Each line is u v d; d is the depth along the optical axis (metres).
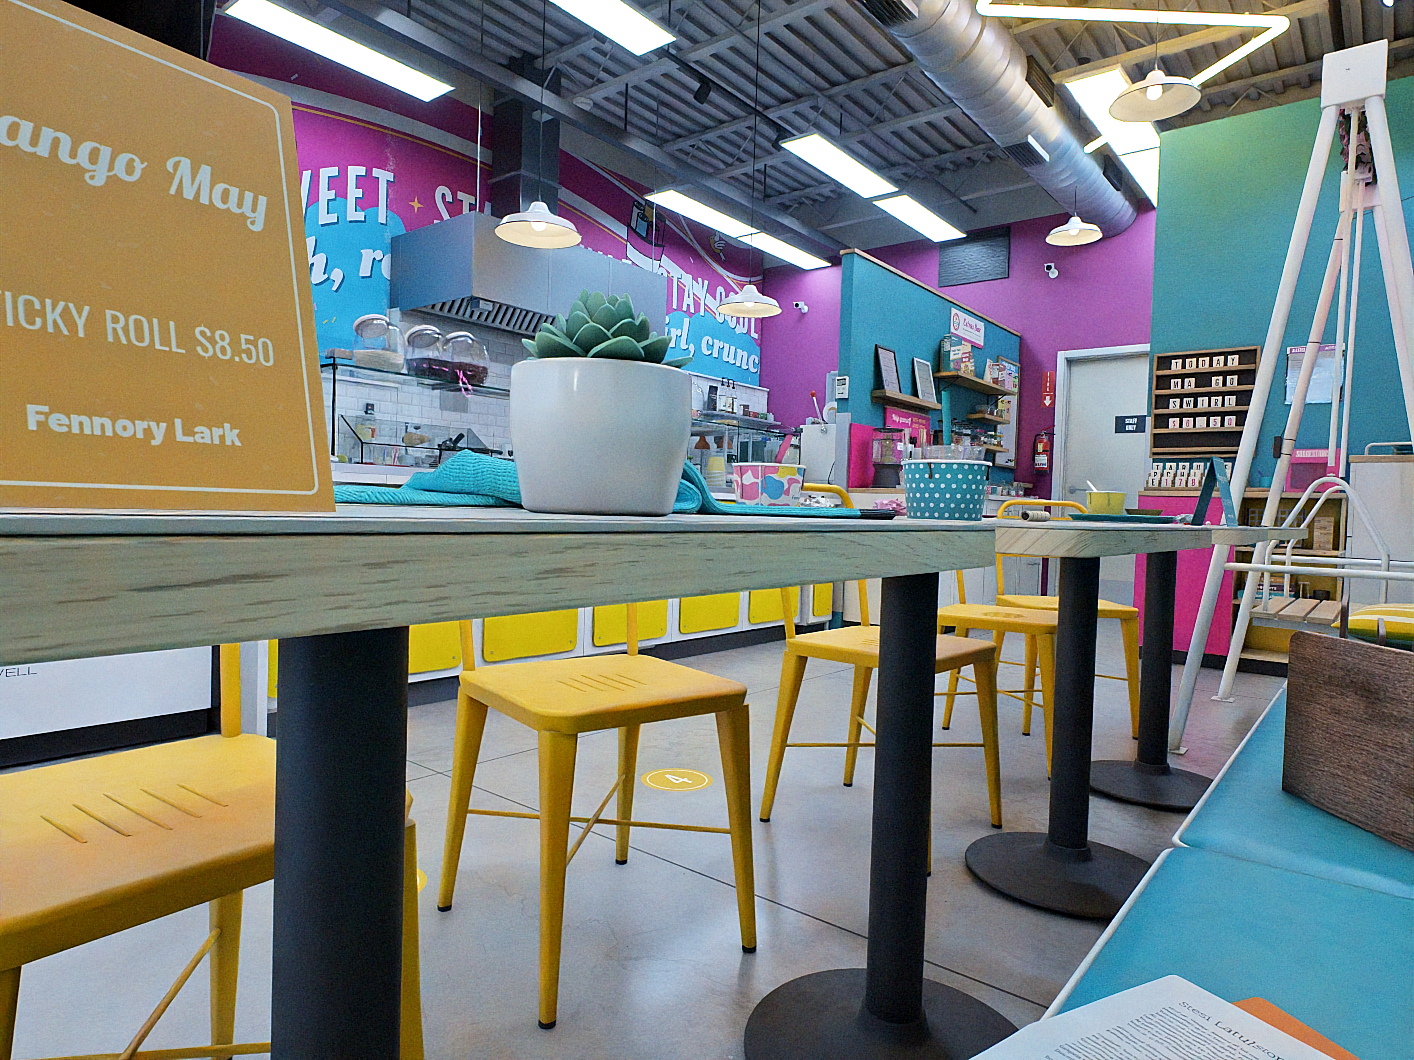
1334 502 4.277
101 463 0.206
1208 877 0.732
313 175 5.280
